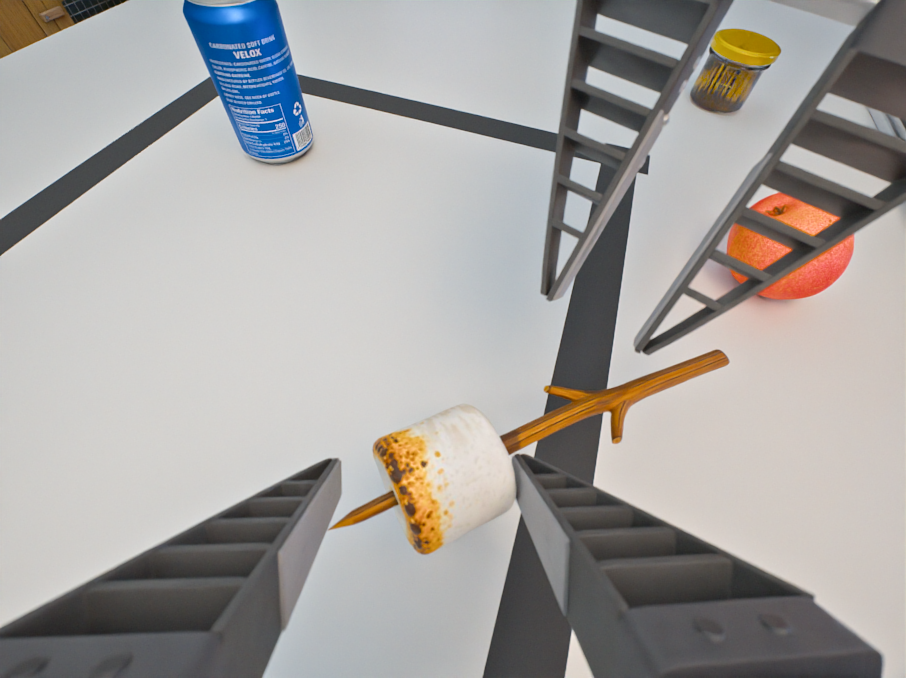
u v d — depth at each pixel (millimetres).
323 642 174
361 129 389
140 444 215
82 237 295
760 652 61
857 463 230
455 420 144
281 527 102
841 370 265
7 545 186
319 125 389
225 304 268
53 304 261
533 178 361
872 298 302
